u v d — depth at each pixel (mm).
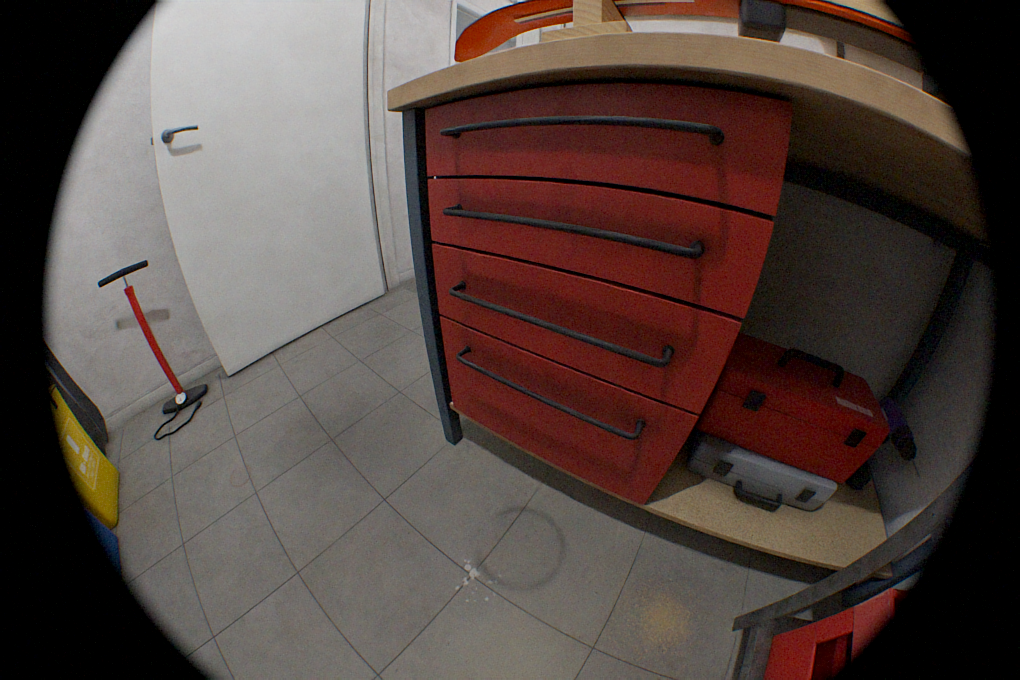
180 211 612
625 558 507
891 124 96
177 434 604
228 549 377
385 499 624
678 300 316
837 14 89
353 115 1147
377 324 1395
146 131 430
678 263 290
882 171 209
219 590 280
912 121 75
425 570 479
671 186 262
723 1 161
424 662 302
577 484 696
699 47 166
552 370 460
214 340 845
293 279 1152
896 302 383
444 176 459
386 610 384
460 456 769
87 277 356
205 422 694
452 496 655
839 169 325
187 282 702
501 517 612
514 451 792
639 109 245
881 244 379
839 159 269
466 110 355
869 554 139
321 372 1040
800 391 373
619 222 311
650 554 508
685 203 261
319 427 798
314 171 1088
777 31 141
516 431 589
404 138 436
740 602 354
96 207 337
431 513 607
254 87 686
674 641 321
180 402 701
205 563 316
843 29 99
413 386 1017
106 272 435
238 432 703
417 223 500
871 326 449
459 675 288
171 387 752
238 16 463
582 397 447
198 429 657
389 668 276
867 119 116
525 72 263
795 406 371
